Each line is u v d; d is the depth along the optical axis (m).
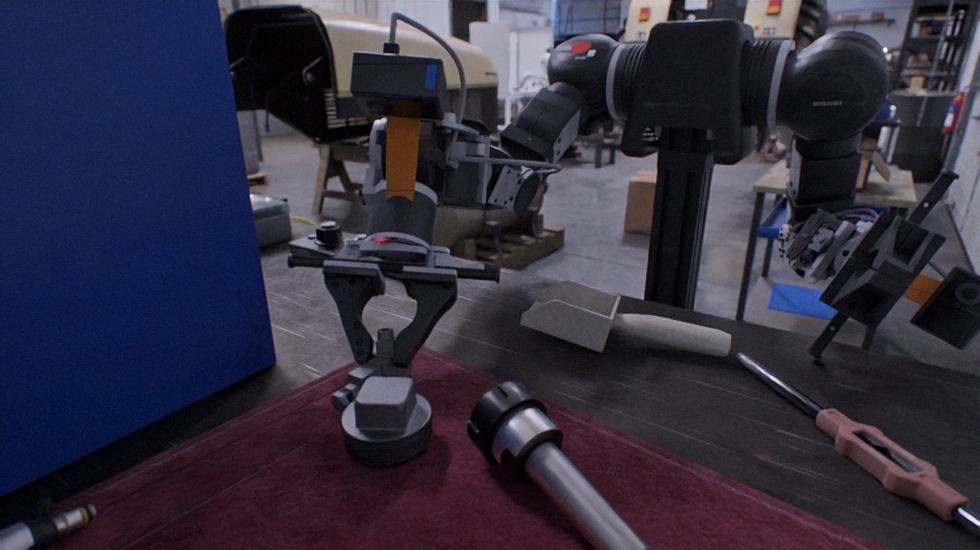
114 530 0.311
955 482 0.350
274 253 0.767
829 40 0.617
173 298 0.398
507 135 0.719
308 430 0.394
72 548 0.300
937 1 6.445
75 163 0.333
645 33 8.794
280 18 3.905
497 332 0.542
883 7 20.314
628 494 0.336
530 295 0.628
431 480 0.346
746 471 0.358
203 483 0.345
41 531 0.292
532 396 0.350
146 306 0.383
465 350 0.507
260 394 0.440
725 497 0.334
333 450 0.373
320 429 0.395
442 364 0.480
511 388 0.351
